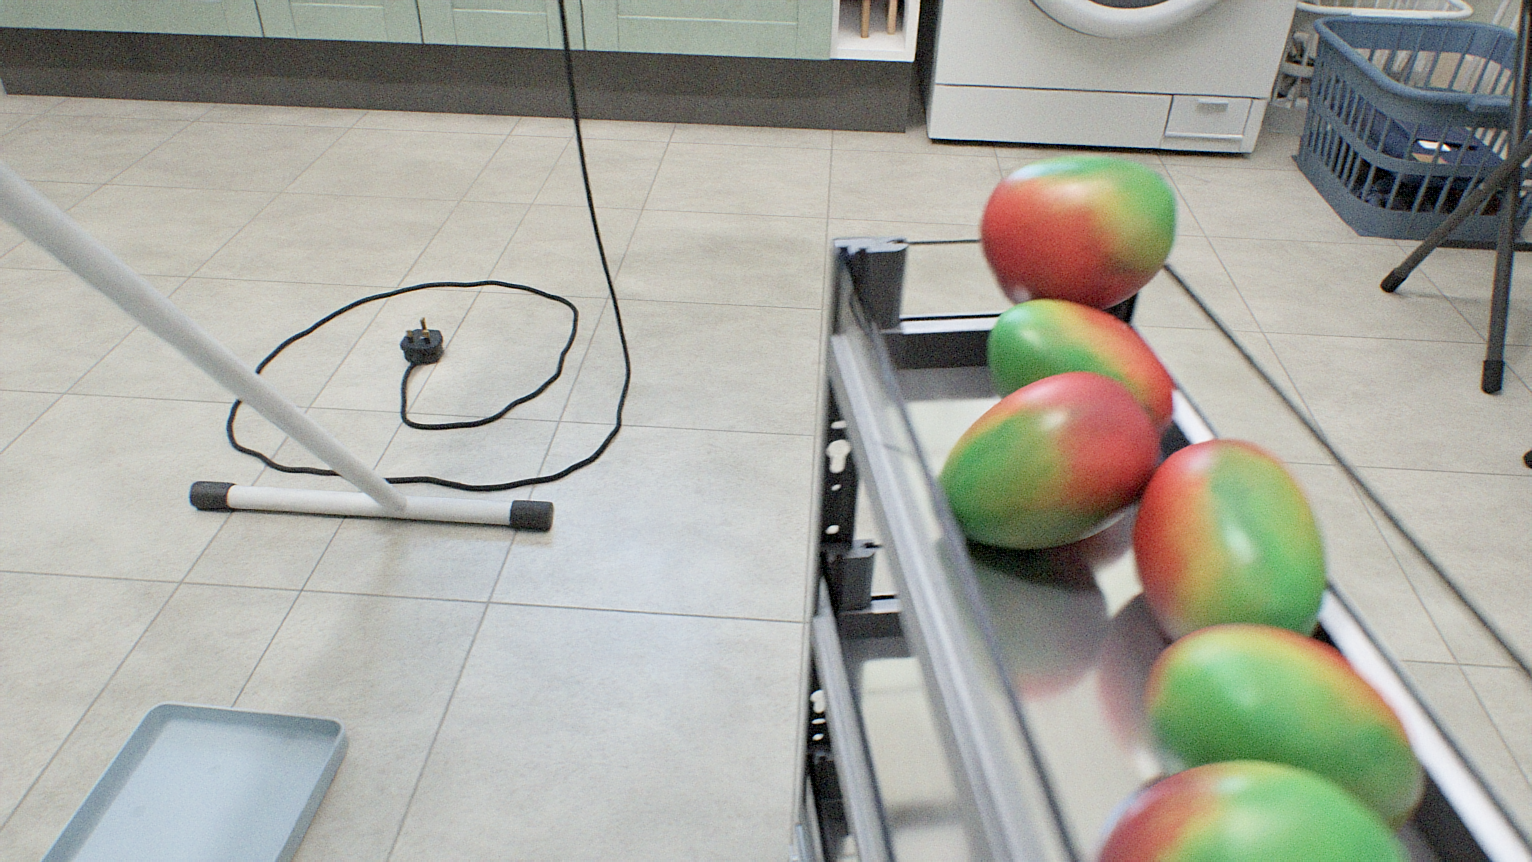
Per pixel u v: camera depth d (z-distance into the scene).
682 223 1.734
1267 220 1.791
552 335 1.444
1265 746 0.284
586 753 0.899
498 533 1.120
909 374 0.556
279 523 1.125
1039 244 0.477
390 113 2.114
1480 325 1.518
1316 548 0.363
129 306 0.664
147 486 1.170
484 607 1.033
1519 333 1.502
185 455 1.216
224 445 1.232
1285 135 2.117
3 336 1.414
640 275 1.587
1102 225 0.463
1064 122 1.984
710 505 1.163
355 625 1.011
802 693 0.956
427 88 2.092
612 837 0.836
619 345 1.427
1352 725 0.287
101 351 1.389
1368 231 1.750
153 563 1.073
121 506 1.142
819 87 2.040
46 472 1.186
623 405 1.307
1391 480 1.224
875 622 0.670
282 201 1.772
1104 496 0.398
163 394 1.313
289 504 1.124
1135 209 0.460
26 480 1.174
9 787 0.861
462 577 1.066
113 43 2.081
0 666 0.961
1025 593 0.427
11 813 0.842
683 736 0.915
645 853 0.825
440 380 1.350
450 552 1.095
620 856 0.823
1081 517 0.404
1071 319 0.460
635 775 0.883
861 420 0.482
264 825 0.835
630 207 1.780
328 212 1.741
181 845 0.819
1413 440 1.288
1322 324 1.511
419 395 1.322
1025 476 0.399
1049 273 0.480
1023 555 0.445
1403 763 0.297
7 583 1.046
